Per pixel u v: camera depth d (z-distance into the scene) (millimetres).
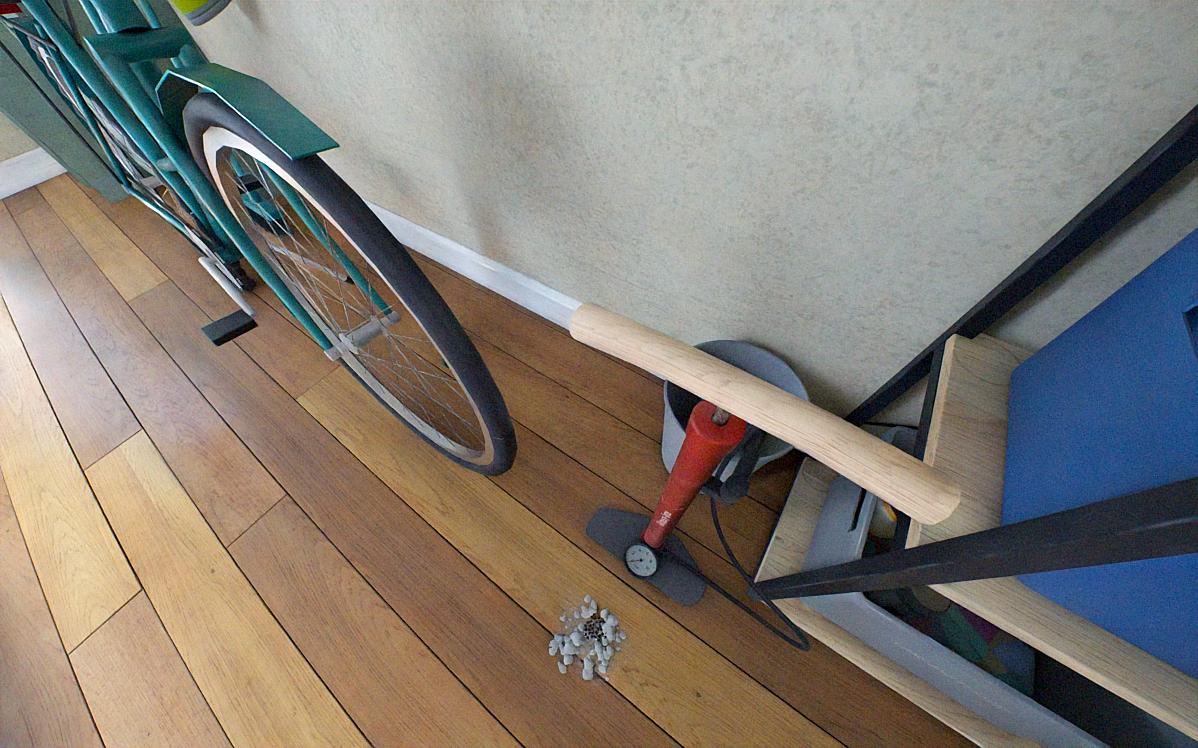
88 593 671
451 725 566
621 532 715
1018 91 299
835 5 326
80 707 571
